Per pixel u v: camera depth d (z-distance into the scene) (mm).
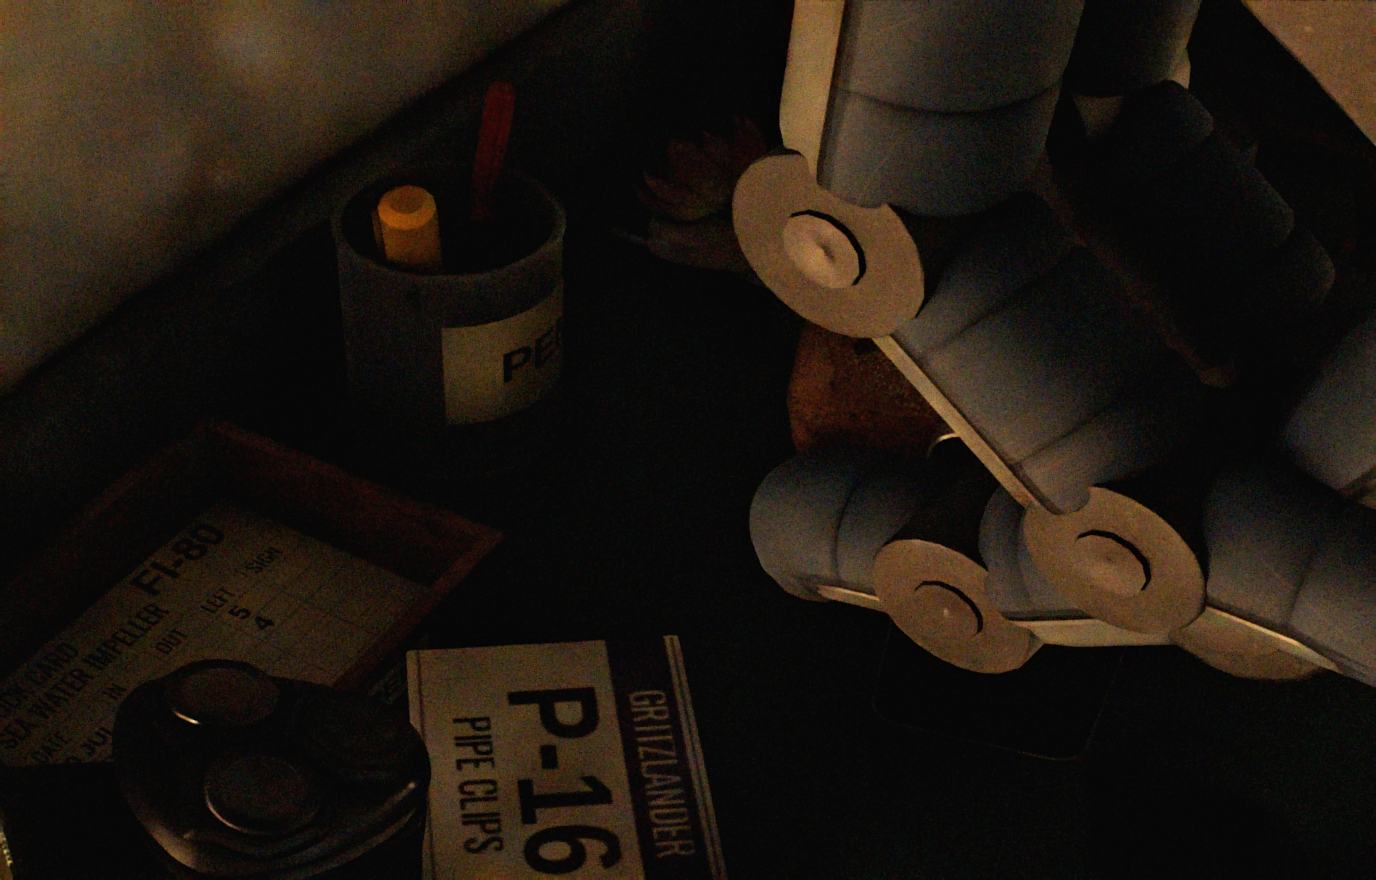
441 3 667
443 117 668
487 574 542
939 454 454
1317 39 72
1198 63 824
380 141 652
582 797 460
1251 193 145
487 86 688
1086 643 164
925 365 135
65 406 526
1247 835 505
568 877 439
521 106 701
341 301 585
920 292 130
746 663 552
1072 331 131
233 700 338
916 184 125
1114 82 139
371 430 605
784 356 673
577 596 570
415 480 608
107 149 532
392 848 347
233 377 600
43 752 497
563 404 644
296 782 325
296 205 617
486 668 493
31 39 481
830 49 120
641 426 637
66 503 543
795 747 526
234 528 576
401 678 516
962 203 127
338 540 577
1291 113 817
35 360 542
